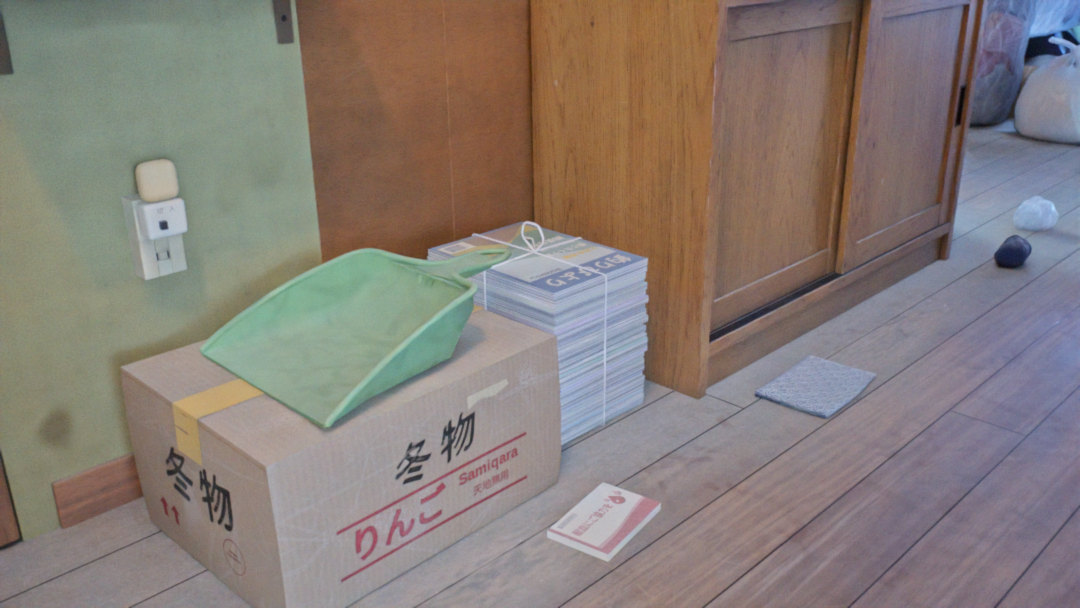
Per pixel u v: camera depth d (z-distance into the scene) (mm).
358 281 1182
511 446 1112
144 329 1139
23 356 1048
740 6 1273
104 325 1103
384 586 1019
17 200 1004
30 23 971
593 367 1283
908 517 1122
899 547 1070
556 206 1495
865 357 1524
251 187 1191
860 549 1067
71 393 1096
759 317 1473
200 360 1072
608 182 1406
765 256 1491
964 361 1506
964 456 1246
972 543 1075
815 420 1338
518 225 1454
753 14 1298
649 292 1407
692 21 1230
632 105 1335
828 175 1568
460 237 1459
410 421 984
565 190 1472
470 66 1389
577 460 1249
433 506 1041
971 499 1155
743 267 1453
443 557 1064
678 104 1280
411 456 996
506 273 1260
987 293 1771
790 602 987
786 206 1498
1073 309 1695
